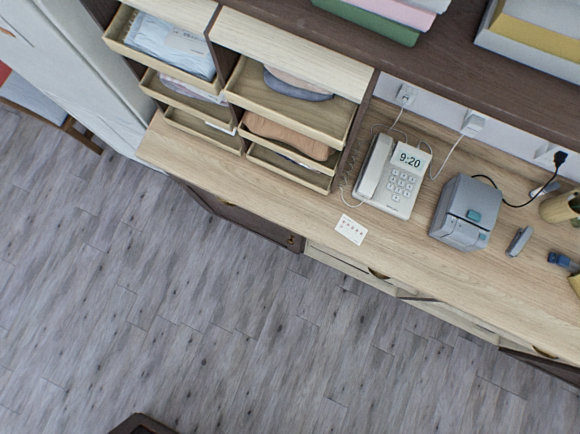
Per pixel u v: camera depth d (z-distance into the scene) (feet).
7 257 6.161
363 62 1.741
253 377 5.787
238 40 1.780
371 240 3.231
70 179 6.430
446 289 3.147
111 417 5.672
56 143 6.564
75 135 5.748
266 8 1.724
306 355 5.852
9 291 6.050
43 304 6.008
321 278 6.091
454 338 5.903
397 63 1.667
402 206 3.170
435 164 3.370
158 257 6.159
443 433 5.628
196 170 3.358
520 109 1.622
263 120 2.619
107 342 5.890
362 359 5.840
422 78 1.660
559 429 5.645
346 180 3.339
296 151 2.777
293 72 1.757
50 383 5.770
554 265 3.188
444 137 3.334
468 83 1.647
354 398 5.726
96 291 6.049
